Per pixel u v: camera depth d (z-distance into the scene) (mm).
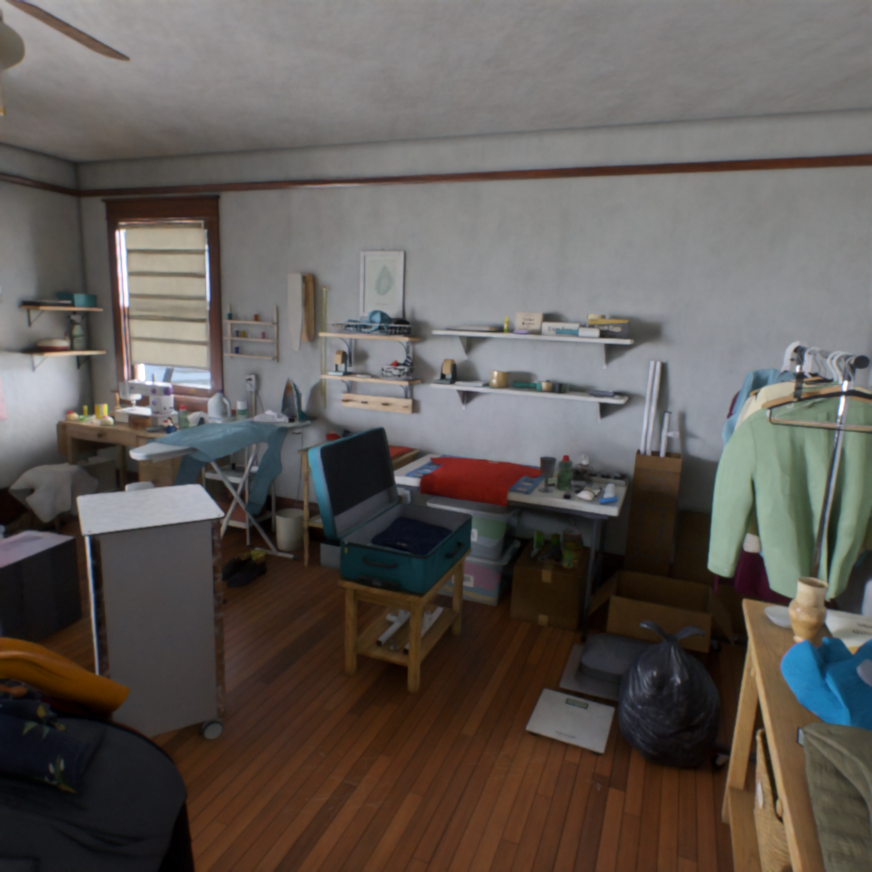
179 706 2215
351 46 2388
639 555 3341
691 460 3363
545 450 3655
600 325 3263
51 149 4227
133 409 4445
